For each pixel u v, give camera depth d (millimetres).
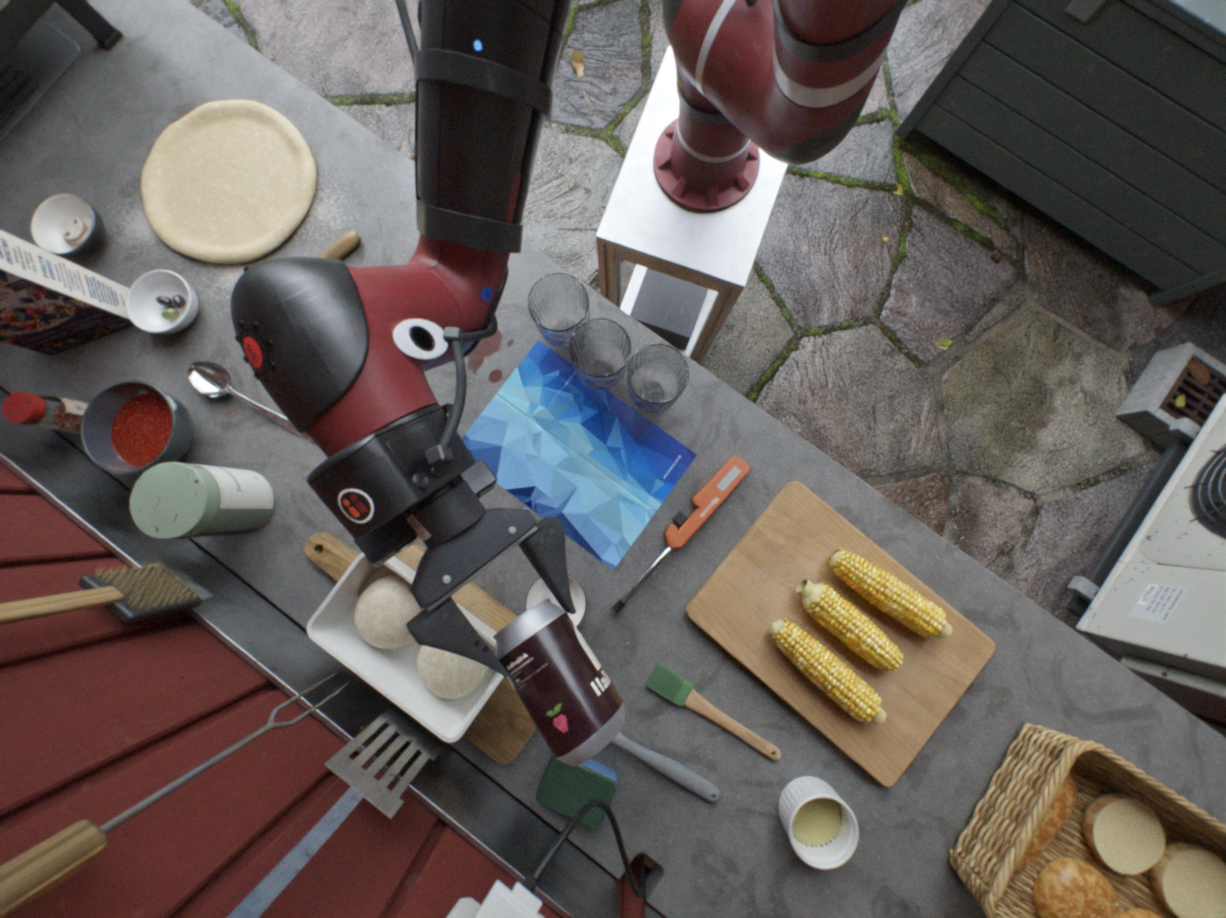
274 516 653
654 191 869
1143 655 1041
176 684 462
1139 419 1521
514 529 344
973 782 616
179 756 406
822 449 1565
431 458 287
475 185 328
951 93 1460
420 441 296
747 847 610
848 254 1628
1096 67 1217
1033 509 1546
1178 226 1387
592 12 1718
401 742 523
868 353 1595
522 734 607
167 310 658
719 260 856
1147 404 1482
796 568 621
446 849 496
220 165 695
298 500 655
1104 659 630
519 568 645
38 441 624
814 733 623
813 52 377
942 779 617
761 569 621
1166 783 615
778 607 617
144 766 382
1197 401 1490
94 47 720
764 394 1583
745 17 490
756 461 657
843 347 1598
